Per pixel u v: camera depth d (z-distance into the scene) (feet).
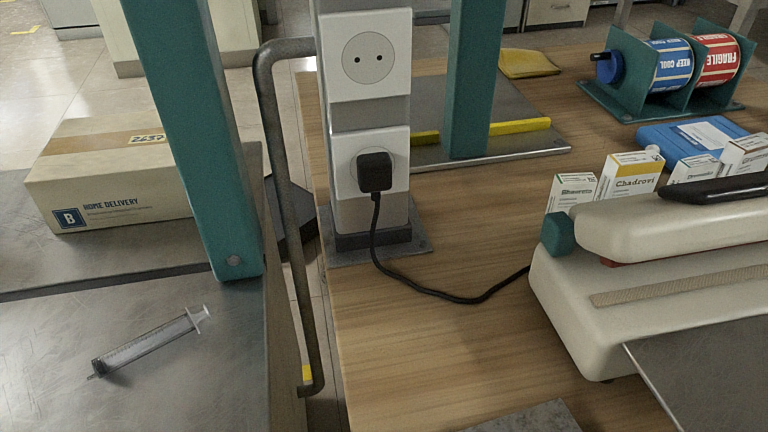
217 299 1.935
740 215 1.298
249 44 9.733
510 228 2.130
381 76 1.548
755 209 1.306
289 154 7.445
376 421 1.475
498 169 2.472
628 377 1.573
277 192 1.896
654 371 1.302
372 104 1.637
